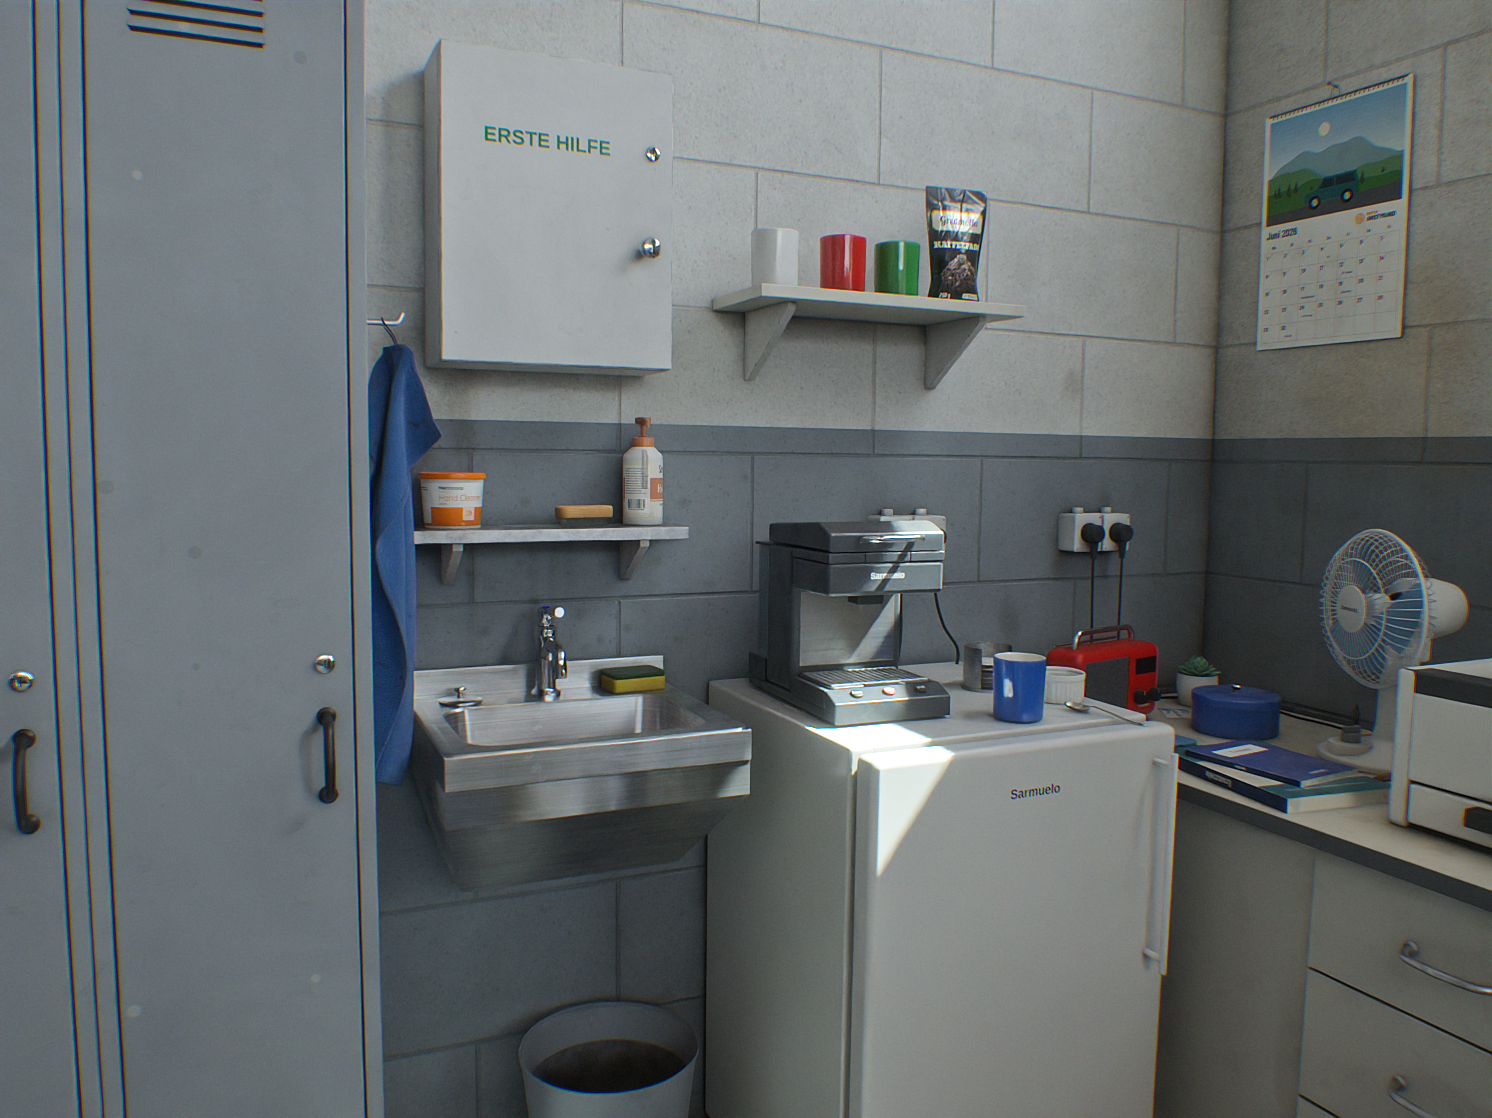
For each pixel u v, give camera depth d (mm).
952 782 1536
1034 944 1622
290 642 1231
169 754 1190
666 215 1753
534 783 1507
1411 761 1539
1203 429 2466
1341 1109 1540
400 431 1497
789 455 2046
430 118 1672
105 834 1170
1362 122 2112
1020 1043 1628
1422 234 2017
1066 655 2071
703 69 1915
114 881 1177
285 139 1185
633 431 1919
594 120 1693
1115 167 2303
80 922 1166
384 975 1820
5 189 1084
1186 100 2368
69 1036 1170
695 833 1713
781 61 1974
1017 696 1685
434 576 1800
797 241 1838
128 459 1150
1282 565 2318
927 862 1530
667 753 1582
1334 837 1519
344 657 1257
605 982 1984
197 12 1139
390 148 1716
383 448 1519
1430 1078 1420
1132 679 2144
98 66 1107
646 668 1914
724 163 1946
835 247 1860
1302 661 2279
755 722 1815
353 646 1267
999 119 2174
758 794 1812
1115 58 2280
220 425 1184
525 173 1657
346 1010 1290
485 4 1756
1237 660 2431
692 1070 1753
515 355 1674
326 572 1241
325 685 1251
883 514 2117
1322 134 2192
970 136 2150
